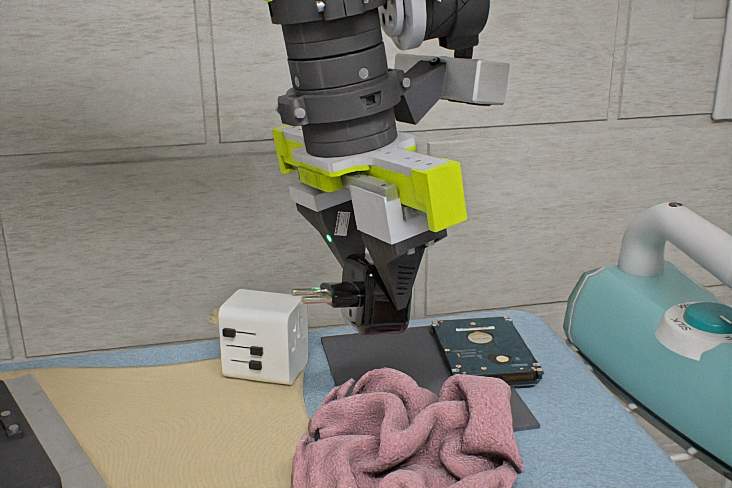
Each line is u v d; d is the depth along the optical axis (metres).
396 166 0.435
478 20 0.462
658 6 0.800
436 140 0.804
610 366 0.649
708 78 0.840
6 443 0.502
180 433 0.569
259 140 0.766
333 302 0.500
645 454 0.542
